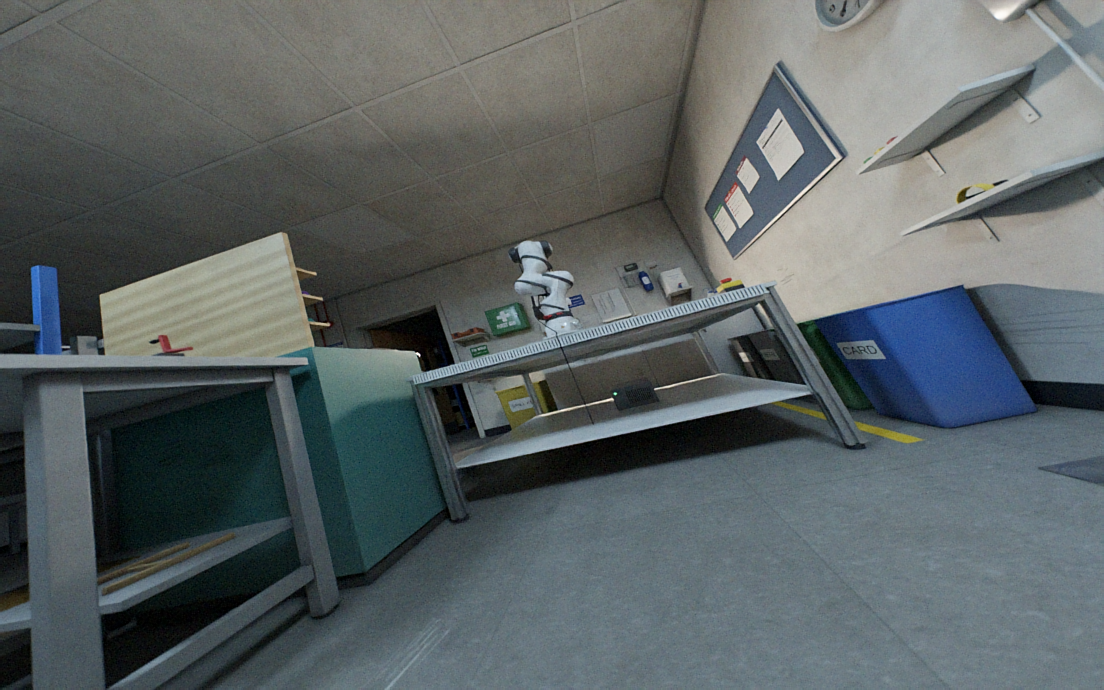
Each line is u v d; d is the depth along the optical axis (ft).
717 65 5.013
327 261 9.187
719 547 2.002
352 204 7.104
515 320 9.969
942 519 1.775
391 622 2.057
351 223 7.754
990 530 1.619
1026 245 2.513
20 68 3.603
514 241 10.809
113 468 3.304
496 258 10.924
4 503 2.691
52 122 4.190
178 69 3.961
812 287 5.183
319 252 8.640
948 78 2.518
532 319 10.371
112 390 1.818
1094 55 1.870
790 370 5.121
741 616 1.477
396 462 3.346
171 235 6.699
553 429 4.700
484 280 10.875
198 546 2.333
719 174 6.367
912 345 2.948
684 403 4.187
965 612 1.252
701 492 2.797
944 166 2.794
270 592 2.069
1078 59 1.901
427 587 2.360
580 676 1.378
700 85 5.668
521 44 4.639
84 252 6.570
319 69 4.333
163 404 2.827
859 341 3.343
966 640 1.154
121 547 3.026
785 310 3.150
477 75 4.936
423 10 3.971
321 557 2.406
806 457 2.981
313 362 2.975
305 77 4.389
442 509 3.667
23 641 2.390
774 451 3.307
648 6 4.554
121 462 3.178
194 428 3.091
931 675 1.076
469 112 5.537
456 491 3.534
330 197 6.731
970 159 2.607
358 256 9.317
